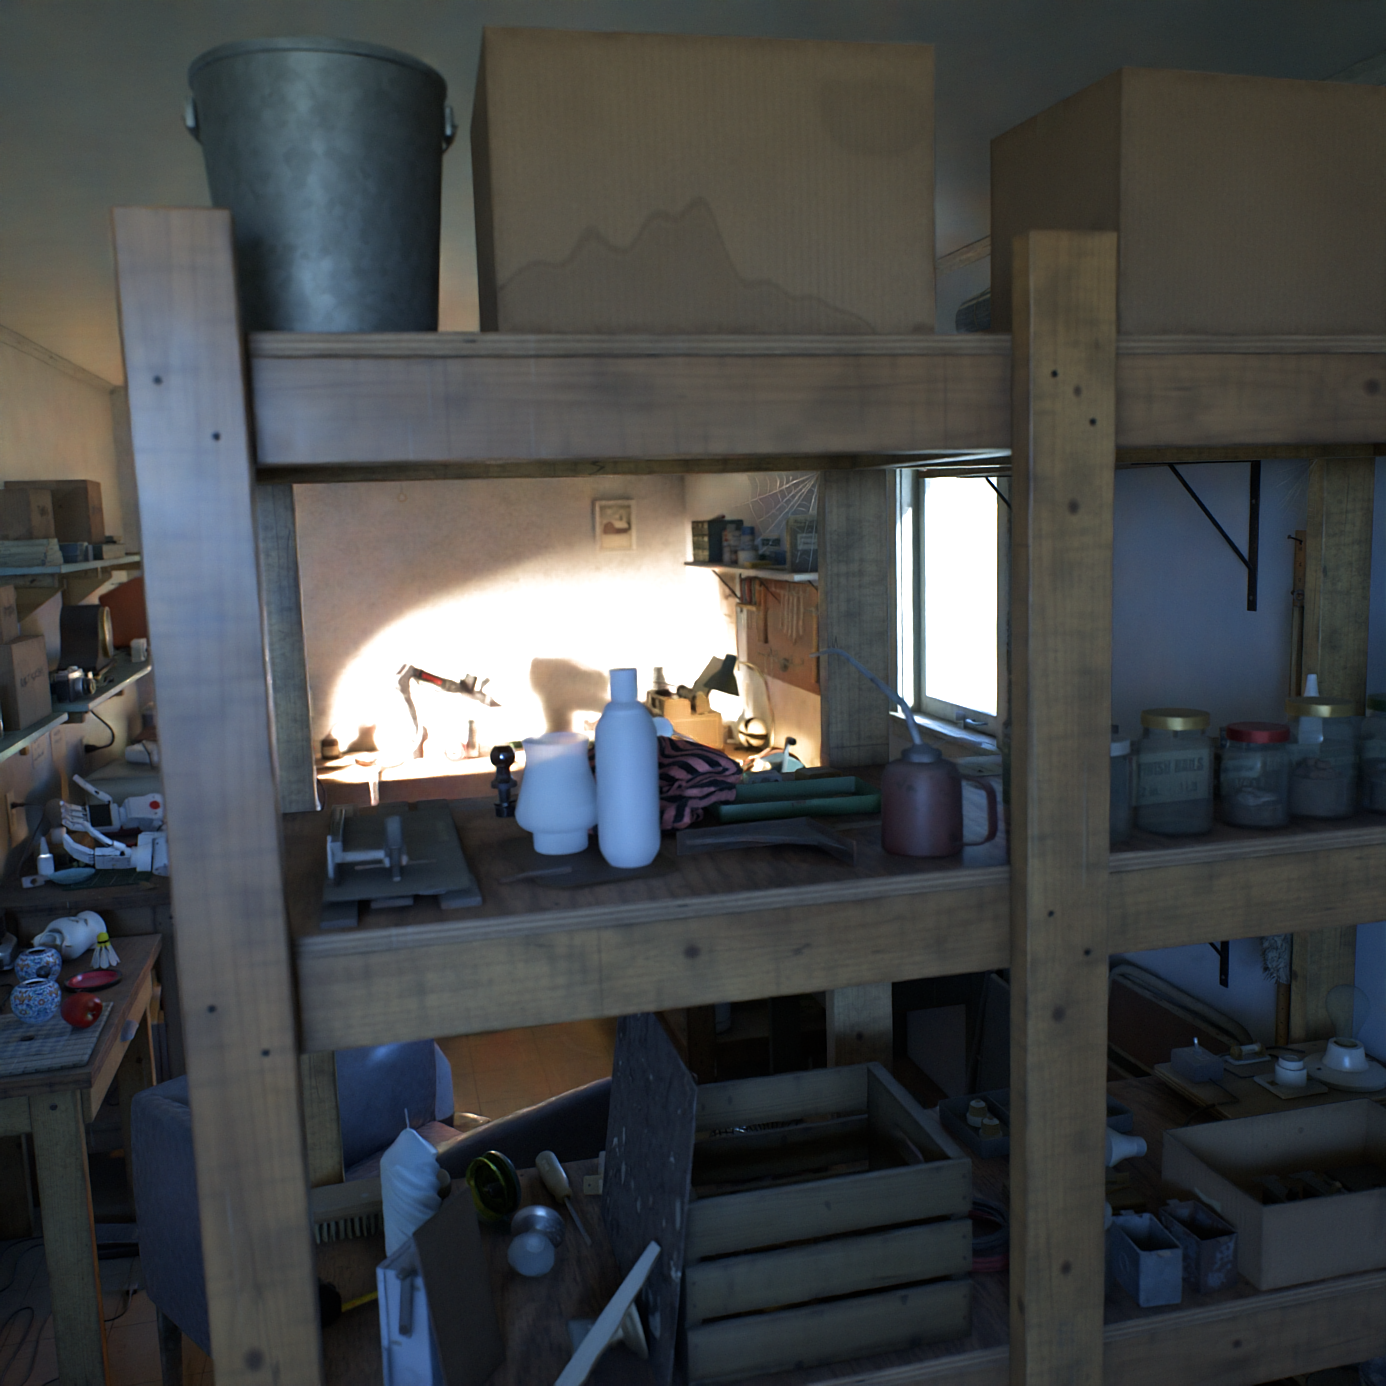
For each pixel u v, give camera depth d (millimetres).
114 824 3692
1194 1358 1418
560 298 1145
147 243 998
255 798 1069
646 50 1133
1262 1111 1782
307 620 5971
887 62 1178
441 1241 1294
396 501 5999
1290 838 1362
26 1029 2764
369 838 1403
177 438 1020
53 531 3453
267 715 1063
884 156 1188
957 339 1205
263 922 1083
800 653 4648
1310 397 1301
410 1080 2892
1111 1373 1394
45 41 1665
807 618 4547
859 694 1788
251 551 1044
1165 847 1330
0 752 2712
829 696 1779
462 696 5873
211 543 1036
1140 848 1330
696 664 6296
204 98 1122
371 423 1090
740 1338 1306
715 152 1155
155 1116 2463
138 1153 2527
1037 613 1218
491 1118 3967
